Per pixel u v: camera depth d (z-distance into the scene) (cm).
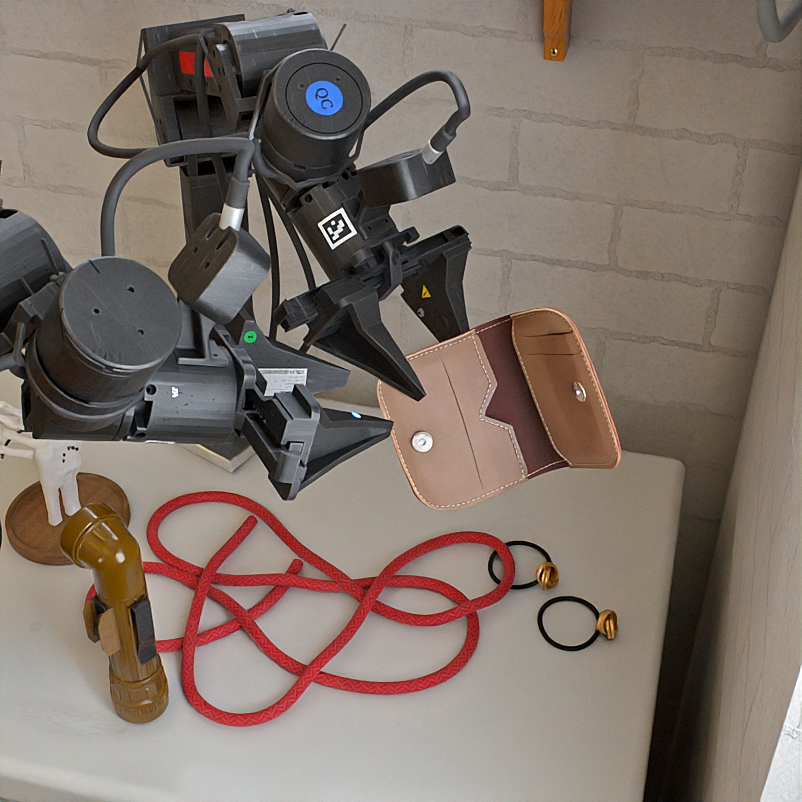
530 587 125.1
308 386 82.5
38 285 70.4
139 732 111.7
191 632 117.5
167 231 151.6
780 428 103.7
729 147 128.4
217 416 73.0
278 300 124.9
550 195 136.5
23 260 69.7
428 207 141.0
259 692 115.1
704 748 125.0
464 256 89.1
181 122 111.0
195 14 133.8
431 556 128.1
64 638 119.6
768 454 110.2
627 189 133.9
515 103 131.1
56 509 128.3
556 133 132.0
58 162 149.4
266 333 157.4
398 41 130.1
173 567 125.0
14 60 142.5
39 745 110.5
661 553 128.8
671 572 128.1
